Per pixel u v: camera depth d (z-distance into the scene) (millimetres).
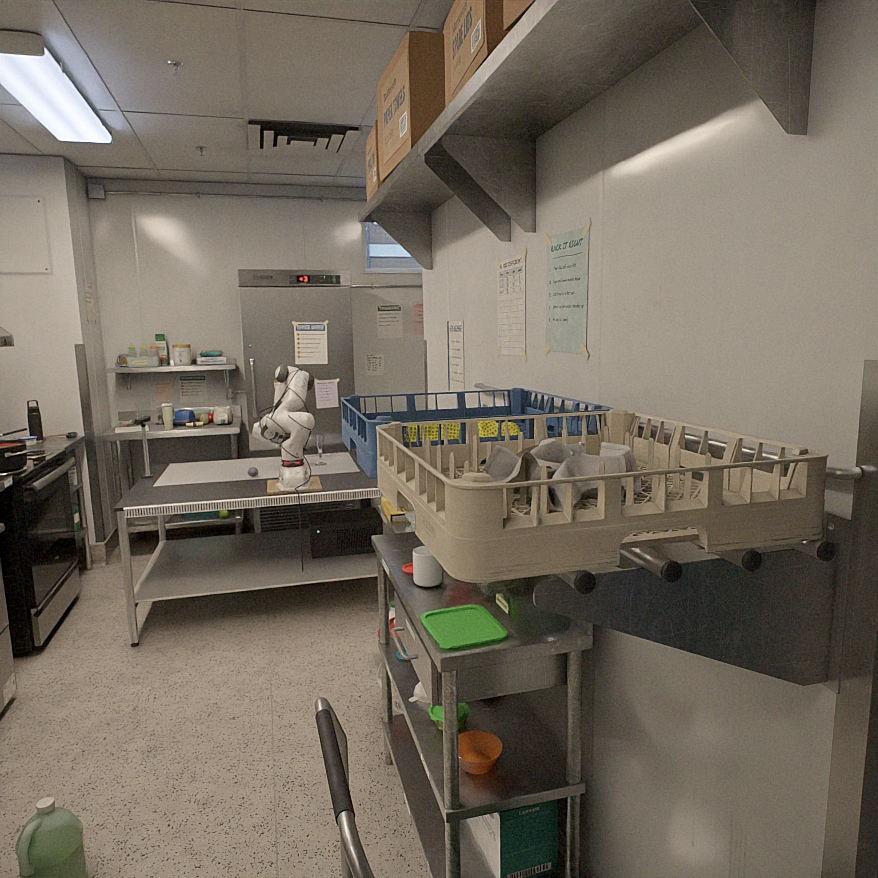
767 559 855
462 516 700
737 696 1103
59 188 4101
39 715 2729
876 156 799
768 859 1056
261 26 2406
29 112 3281
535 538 713
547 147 1671
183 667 3097
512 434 1392
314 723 2634
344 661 3123
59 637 3432
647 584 812
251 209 4966
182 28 2410
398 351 5425
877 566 831
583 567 734
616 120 1353
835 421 880
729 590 846
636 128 1286
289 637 3380
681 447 1108
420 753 1717
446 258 2599
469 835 1812
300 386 3517
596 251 1465
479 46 1233
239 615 3655
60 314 4206
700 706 1203
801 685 966
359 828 2074
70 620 3635
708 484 766
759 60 861
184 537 5077
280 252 5067
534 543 714
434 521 779
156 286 4874
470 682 1513
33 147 3868
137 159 4200
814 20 873
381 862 1939
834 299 870
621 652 1468
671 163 1186
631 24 1083
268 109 3303
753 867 1091
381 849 1988
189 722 2658
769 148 962
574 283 1571
